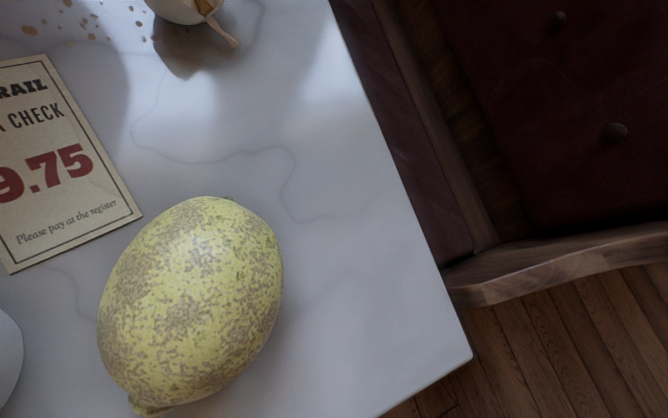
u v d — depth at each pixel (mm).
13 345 152
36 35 197
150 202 192
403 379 211
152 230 136
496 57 504
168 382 121
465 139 671
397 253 234
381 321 217
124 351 119
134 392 125
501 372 1083
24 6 200
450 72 660
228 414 176
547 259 396
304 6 267
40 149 181
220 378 131
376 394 203
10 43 192
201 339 121
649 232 364
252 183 214
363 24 655
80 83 197
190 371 122
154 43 218
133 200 188
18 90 185
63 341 164
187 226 134
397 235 238
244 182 212
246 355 136
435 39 672
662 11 347
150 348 118
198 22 217
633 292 1368
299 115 238
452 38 565
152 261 125
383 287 224
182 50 223
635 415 1202
